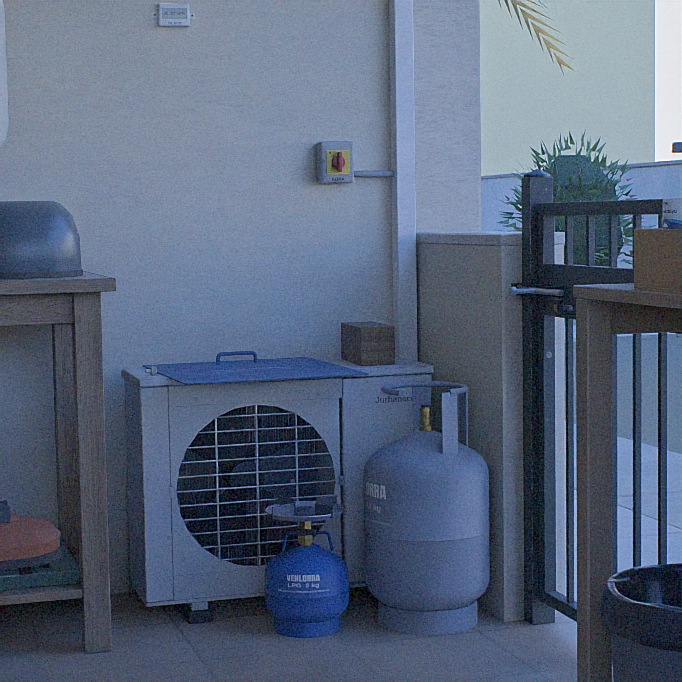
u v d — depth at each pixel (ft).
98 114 12.455
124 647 11.194
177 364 12.527
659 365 9.669
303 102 12.960
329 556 11.477
